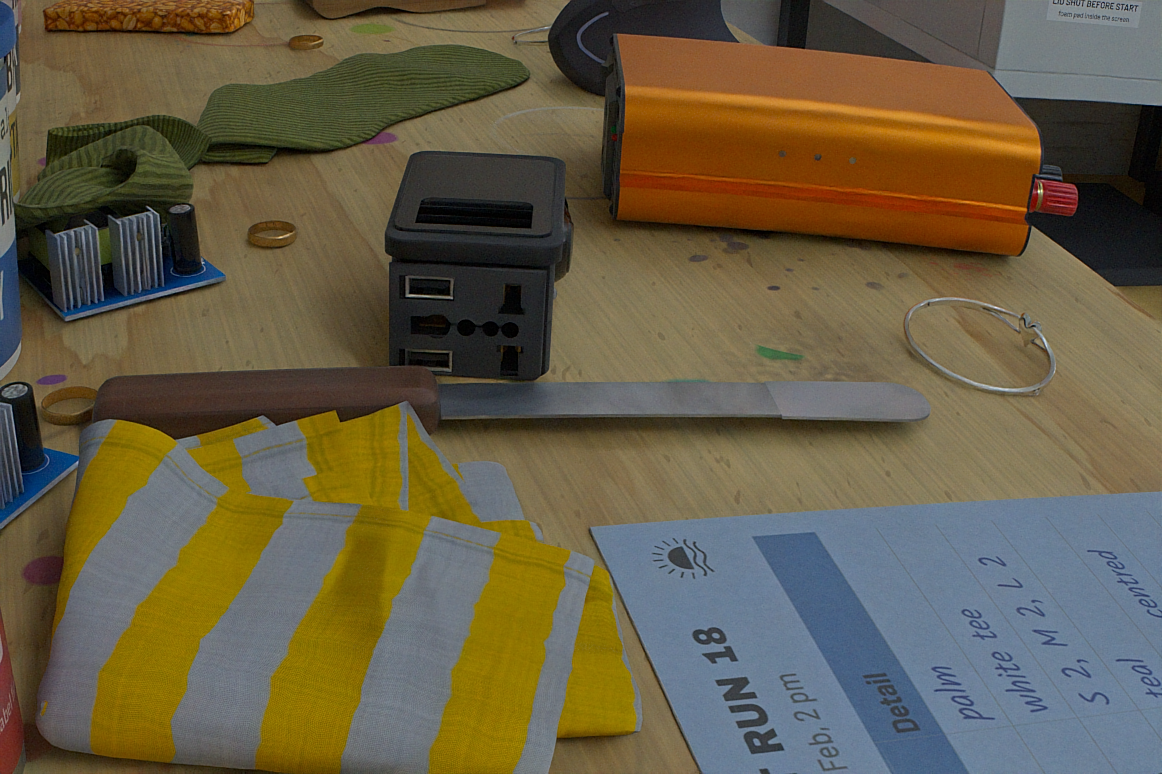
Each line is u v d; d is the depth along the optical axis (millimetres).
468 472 399
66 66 750
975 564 390
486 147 639
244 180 603
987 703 345
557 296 515
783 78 551
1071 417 462
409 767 312
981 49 1934
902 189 543
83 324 495
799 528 401
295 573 350
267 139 617
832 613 371
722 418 449
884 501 416
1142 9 1896
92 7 801
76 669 316
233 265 533
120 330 491
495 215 459
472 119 671
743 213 549
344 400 423
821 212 546
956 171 536
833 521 404
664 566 385
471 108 684
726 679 350
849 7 2258
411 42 777
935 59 2053
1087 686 351
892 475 427
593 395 440
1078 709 344
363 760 312
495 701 319
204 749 313
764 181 545
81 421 440
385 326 493
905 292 531
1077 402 470
